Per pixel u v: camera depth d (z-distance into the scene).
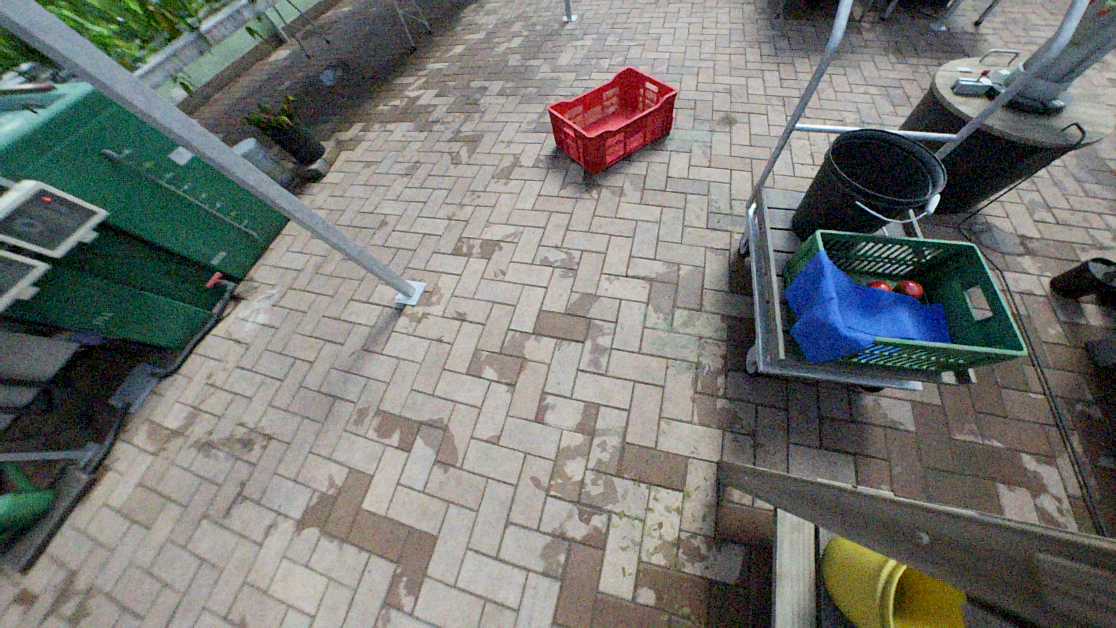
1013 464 0.771
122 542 0.902
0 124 0.913
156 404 1.126
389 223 1.432
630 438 0.913
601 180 1.407
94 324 0.964
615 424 0.936
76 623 0.808
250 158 1.483
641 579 0.757
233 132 2.090
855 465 0.820
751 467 0.632
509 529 0.835
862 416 0.869
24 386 0.882
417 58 2.268
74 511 0.961
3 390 0.859
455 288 1.221
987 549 0.202
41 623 0.815
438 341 1.123
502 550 0.814
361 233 1.423
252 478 0.960
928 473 0.787
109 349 1.091
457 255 1.297
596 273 1.181
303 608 0.787
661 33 2.040
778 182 1.307
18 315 0.822
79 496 0.968
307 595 0.800
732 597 0.720
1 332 0.843
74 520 0.946
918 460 0.804
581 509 0.843
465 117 1.780
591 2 2.415
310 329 1.204
